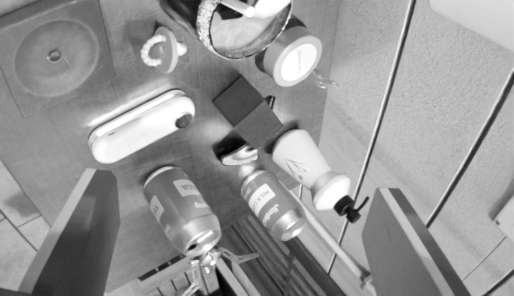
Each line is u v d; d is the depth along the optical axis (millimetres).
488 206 528
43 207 486
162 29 415
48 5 326
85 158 481
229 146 639
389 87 618
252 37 363
